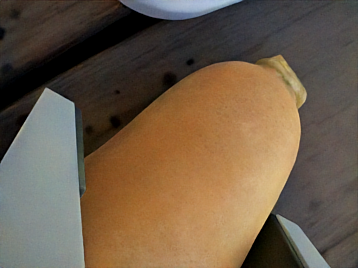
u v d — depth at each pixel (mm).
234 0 135
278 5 156
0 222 68
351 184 161
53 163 91
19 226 70
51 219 76
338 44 159
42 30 148
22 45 147
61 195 84
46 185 84
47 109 109
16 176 80
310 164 159
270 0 155
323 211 161
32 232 71
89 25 150
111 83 151
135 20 222
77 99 150
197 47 153
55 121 107
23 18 147
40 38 148
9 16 146
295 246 126
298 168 159
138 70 151
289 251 124
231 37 154
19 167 83
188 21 153
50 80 150
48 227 74
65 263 69
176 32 152
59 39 149
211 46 154
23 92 282
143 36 152
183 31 153
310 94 158
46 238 72
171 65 153
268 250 130
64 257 70
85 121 150
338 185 161
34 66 150
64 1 148
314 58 158
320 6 158
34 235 71
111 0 150
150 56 152
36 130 98
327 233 161
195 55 153
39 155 91
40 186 82
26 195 78
